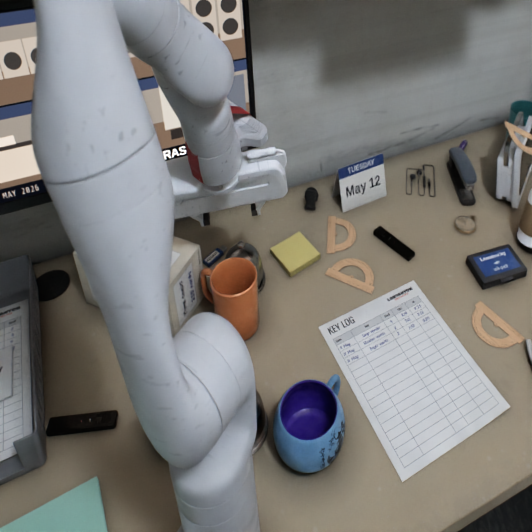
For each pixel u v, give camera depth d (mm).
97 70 397
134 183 428
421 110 1381
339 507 767
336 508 766
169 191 466
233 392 538
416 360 948
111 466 797
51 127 395
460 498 782
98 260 437
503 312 1035
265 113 1179
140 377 484
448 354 959
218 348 538
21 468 778
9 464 790
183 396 489
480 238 1182
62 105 389
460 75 1389
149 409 498
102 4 403
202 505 582
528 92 1535
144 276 449
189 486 575
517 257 1119
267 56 1123
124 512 752
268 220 1200
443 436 848
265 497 774
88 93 394
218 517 598
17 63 850
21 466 789
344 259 1119
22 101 877
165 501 765
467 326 1007
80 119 396
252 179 828
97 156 407
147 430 520
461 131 1480
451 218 1227
